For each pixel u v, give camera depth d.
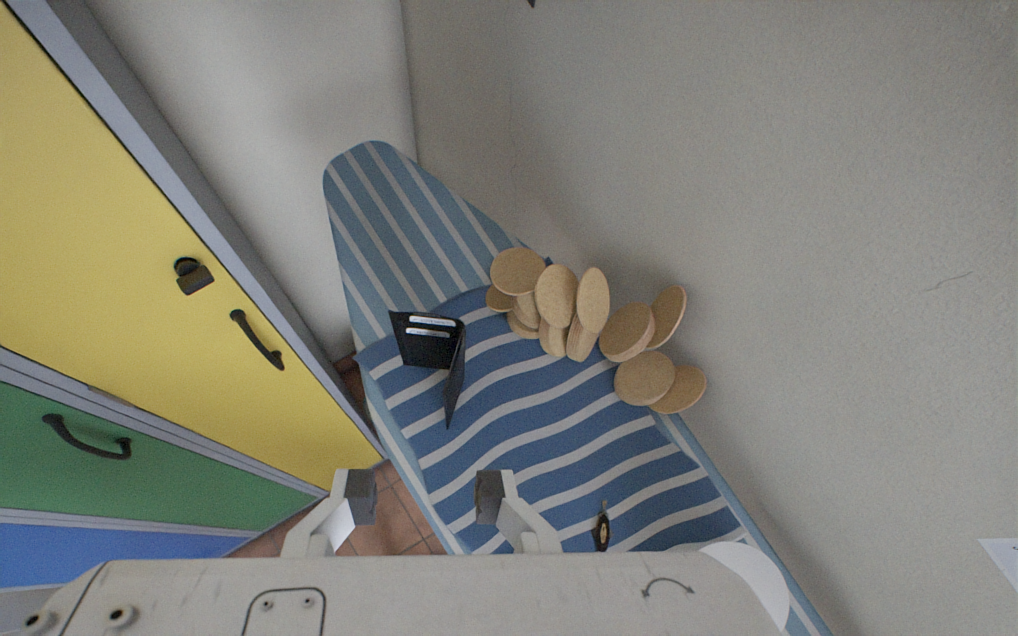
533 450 0.514
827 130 0.271
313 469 1.062
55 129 0.270
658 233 0.431
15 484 0.533
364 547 1.370
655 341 0.467
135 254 0.365
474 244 0.545
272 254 0.869
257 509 1.098
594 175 0.464
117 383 0.479
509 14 0.447
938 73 0.220
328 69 0.636
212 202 0.513
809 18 0.251
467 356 0.527
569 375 0.524
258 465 0.869
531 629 0.096
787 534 0.503
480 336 0.530
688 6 0.301
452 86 0.610
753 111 0.301
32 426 0.467
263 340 0.547
